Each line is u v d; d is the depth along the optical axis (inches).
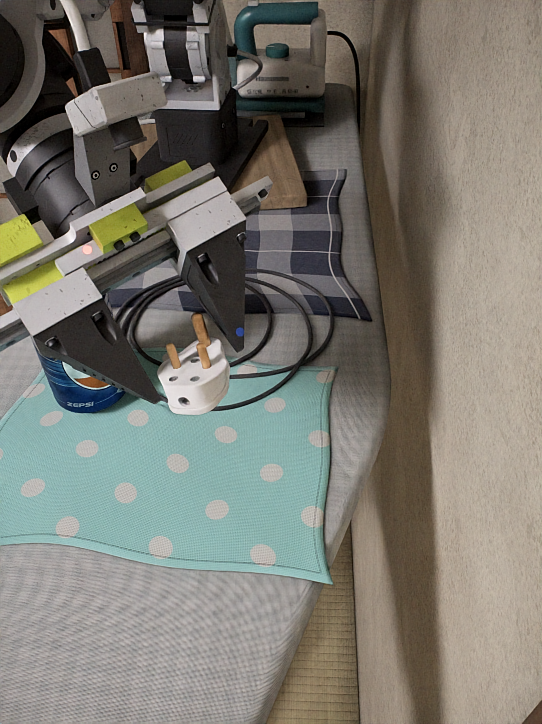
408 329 26.35
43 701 13.88
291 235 27.36
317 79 34.75
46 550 16.65
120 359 13.69
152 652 14.65
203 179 14.75
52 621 15.23
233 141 30.96
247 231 27.65
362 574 42.88
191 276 14.85
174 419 19.86
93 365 13.47
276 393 20.55
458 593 17.27
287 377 20.80
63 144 13.52
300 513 17.25
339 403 20.24
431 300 21.74
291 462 18.52
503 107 14.00
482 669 14.81
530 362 12.20
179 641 14.83
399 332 28.76
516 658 12.53
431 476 21.22
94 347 13.45
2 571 16.22
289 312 23.54
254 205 15.38
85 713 13.69
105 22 42.16
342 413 19.93
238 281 14.66
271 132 33.41
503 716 13.18
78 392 19.00
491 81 14.91
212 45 26.28
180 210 14.20
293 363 21.62
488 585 14.56
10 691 14.04
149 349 22.22
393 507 29.57
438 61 20.91
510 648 12.91
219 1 26.86
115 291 24.74
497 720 13.56
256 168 30.45
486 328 15.19
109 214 13.38
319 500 17.54
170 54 26.10
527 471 12.25
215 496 17.74
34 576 16.11
